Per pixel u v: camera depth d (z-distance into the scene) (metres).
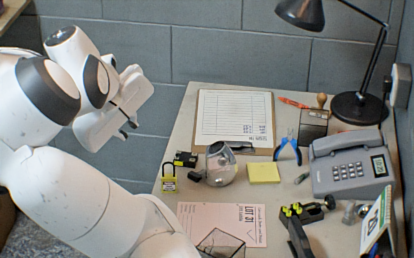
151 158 2.510
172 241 1.053
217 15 2.137
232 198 1.717
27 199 0.880
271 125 1.964
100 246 0.954
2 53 0.986
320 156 1.806
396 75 1.795
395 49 2.105
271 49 2.177
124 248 0.974
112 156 2.534
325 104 2.062
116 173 2.579
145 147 2.484
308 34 2.125
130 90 1.495
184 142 1.901
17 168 0.898
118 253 0.975
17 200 0.891
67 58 1.303
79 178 0.905
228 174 1.728
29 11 2.231
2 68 0.970
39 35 2.280
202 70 2.261
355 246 1.583
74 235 0.926
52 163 0.886
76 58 1.305
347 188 1.691
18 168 0.897
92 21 2.217
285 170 1.808
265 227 1.631
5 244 2.608
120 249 0.970
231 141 1.895
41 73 0.889
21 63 0.916
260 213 1.670
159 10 2.157
